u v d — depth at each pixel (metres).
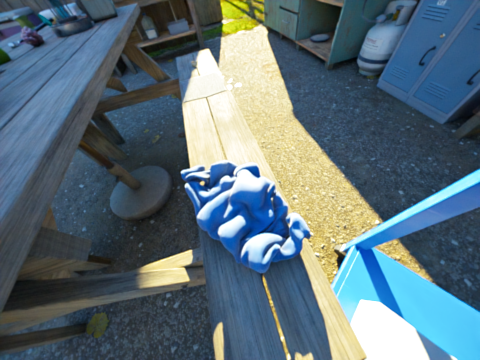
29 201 0.191
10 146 0.242
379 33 1.300
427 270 0.677
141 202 0.982
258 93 1.631
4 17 1.731
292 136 1.225
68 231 1.019
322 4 1.797
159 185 1.042
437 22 0.969
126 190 1.037
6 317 0.230
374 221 0.812
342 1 1.352
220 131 0.697
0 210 0.171
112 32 0.614
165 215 0.990
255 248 0.309
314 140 1.172
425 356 0.347
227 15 3.633
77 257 0.243
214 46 2.600
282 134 1.248
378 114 1.234
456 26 0.906
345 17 1.366
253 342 0.318
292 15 1.908
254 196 0.387
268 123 1.348
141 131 1.531
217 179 0.488
